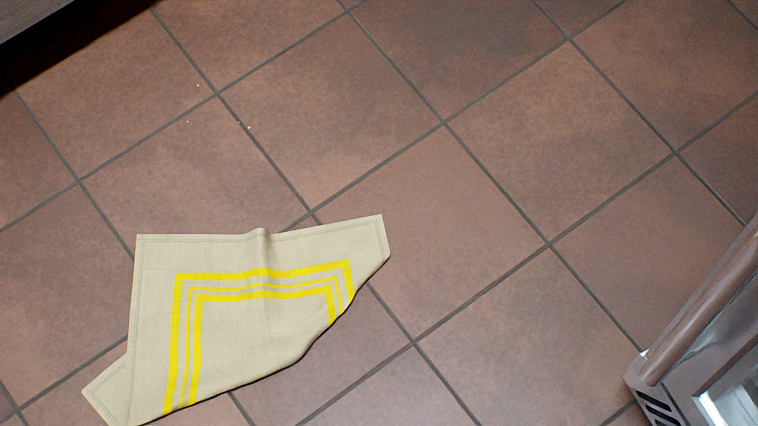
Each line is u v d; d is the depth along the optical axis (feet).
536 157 4.590
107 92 4.710
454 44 4.790
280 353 4.236
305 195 4.531
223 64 4.758
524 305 4.354
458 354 4.282
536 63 4.753
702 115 4.658
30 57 4.775
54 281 4.399
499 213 4.498
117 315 4.346
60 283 4.396
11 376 4.258
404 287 4.383
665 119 4.652
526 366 4.264
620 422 4.182
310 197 4.528
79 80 4.732
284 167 4.578
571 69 4.742
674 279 4.391
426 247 4.445
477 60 4.760
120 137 4.632
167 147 4.614
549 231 4.468
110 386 4.237
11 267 4.421
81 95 4.706
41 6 4.291
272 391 4.232
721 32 4.806
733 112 4.663
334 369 4.262
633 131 4.632
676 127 4.638
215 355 4.270
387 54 4.773
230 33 4.815
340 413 4.199
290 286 4.378
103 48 4.790
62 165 4.585
